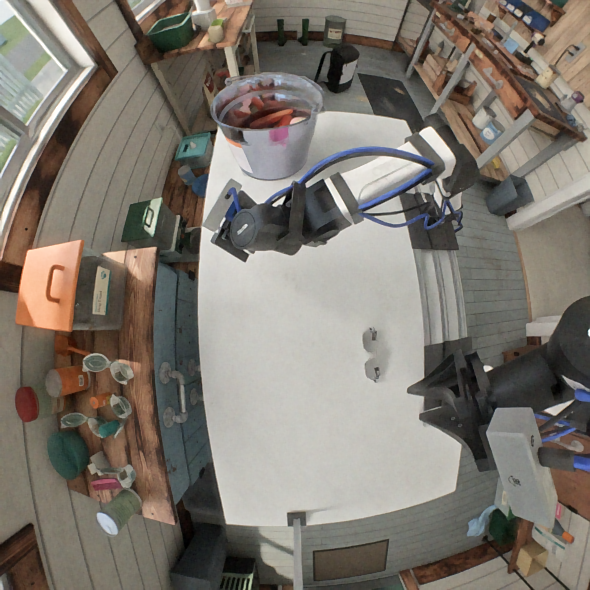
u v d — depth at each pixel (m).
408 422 0.508
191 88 1.199
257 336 0.554
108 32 0.414
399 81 1.751
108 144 0.620
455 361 0.186
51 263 0.308
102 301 0.390
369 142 0.673
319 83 1.688
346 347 0.550
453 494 1.009
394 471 0.478
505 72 0.687
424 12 1.360
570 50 0.496
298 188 0.297
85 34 0.333
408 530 0.962
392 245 0.599
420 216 0.334
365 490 0.468
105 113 0.552
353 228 0.607
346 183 0.272
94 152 0.559
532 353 0.123
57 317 0.287
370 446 0.498
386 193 0.244
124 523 0.290
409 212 0.591
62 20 0.260
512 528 0.819
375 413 0.516
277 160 0.532
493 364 1.199
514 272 1.331
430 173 0.217
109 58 0.457
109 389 0.434
